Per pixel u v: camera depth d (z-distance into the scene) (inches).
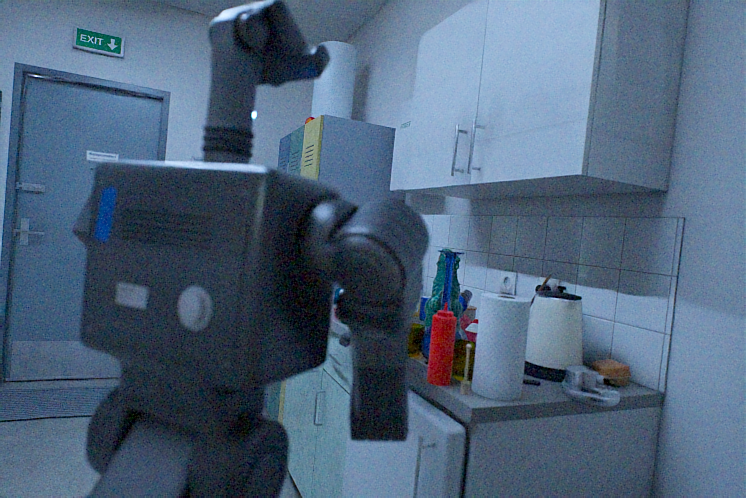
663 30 47.72
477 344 42.95
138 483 21.75
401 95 108.39
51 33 123.12
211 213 20.52
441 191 73.00
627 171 47.02
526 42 52.92
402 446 45.66
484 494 40.00
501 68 56.59
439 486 39.60
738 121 44.06
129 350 22.46
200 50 137.75
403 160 92.75
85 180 130.95
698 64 47.79
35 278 127.84
